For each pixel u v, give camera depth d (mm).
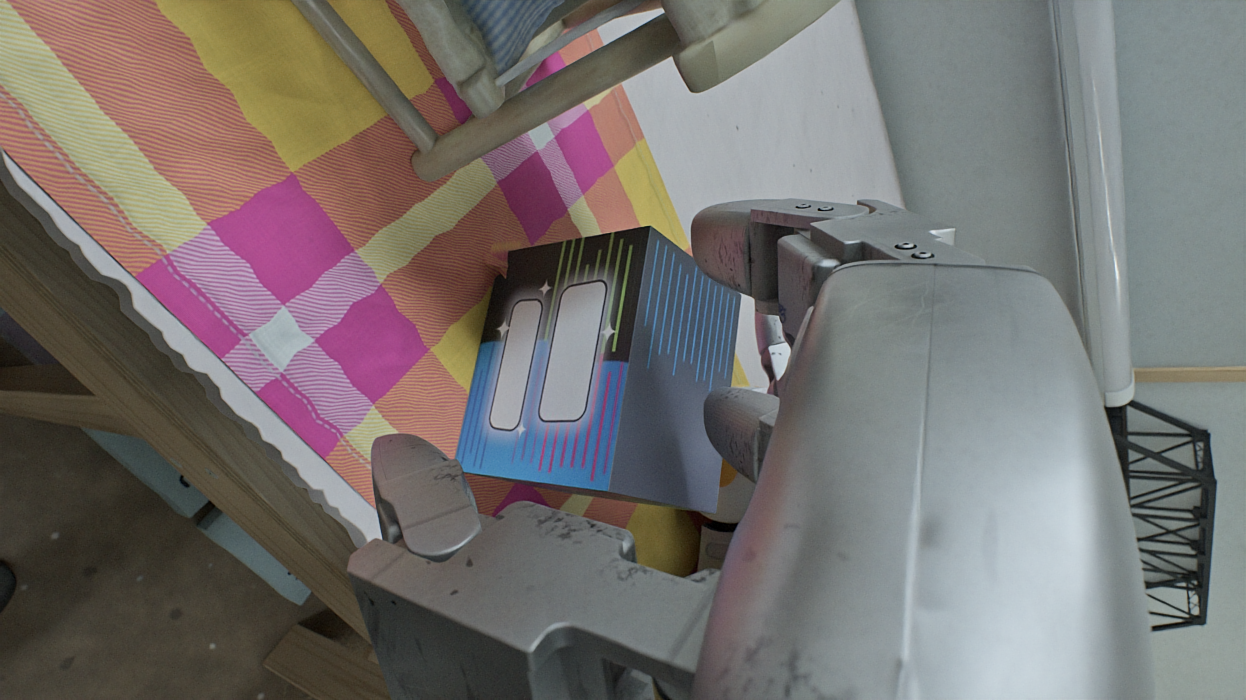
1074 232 656
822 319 86
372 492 218
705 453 241
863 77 659
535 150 284
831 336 81
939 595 53
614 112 329
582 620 79
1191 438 803
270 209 195
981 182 726
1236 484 814
